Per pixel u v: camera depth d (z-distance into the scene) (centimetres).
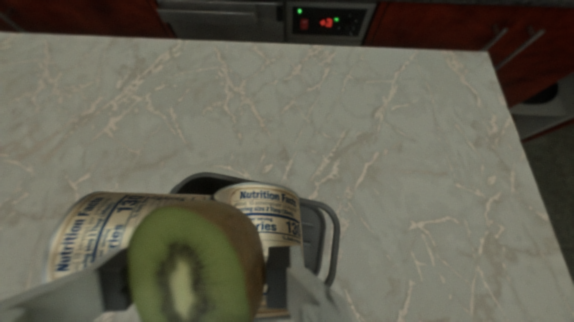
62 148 41.5
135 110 44.6
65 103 45.3
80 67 48.7
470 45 61.9
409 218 36.9
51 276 12.7
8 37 52.1
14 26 58.8
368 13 56.5
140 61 49.4
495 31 55.1
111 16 59.1
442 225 36.4
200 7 54.0
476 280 33.5
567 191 120.1
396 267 34.2
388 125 43.4
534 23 54.9
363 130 43.0
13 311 5.9
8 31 65.5
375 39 61.6
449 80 47.4
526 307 32.2
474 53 50.3
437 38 60.3
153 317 7.8
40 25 62.9
